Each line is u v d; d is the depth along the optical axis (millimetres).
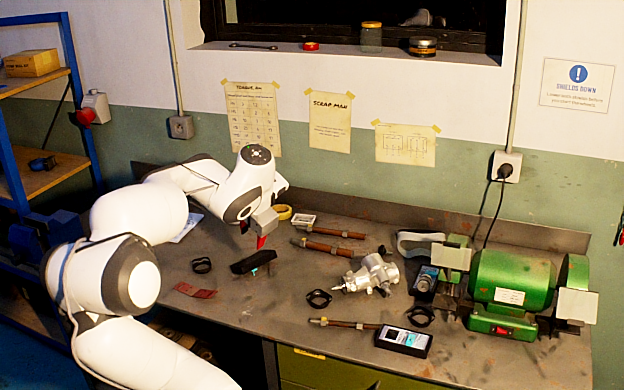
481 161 1536
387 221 1735
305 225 1749
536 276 1127
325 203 1807
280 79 1695
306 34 1775
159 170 961
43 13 2005
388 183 1706
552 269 1133
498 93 1421
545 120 1397
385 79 1546
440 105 1511
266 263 1559
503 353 1161
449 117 1516
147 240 798
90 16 1906
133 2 1793
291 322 1311
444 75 1465
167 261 1587
